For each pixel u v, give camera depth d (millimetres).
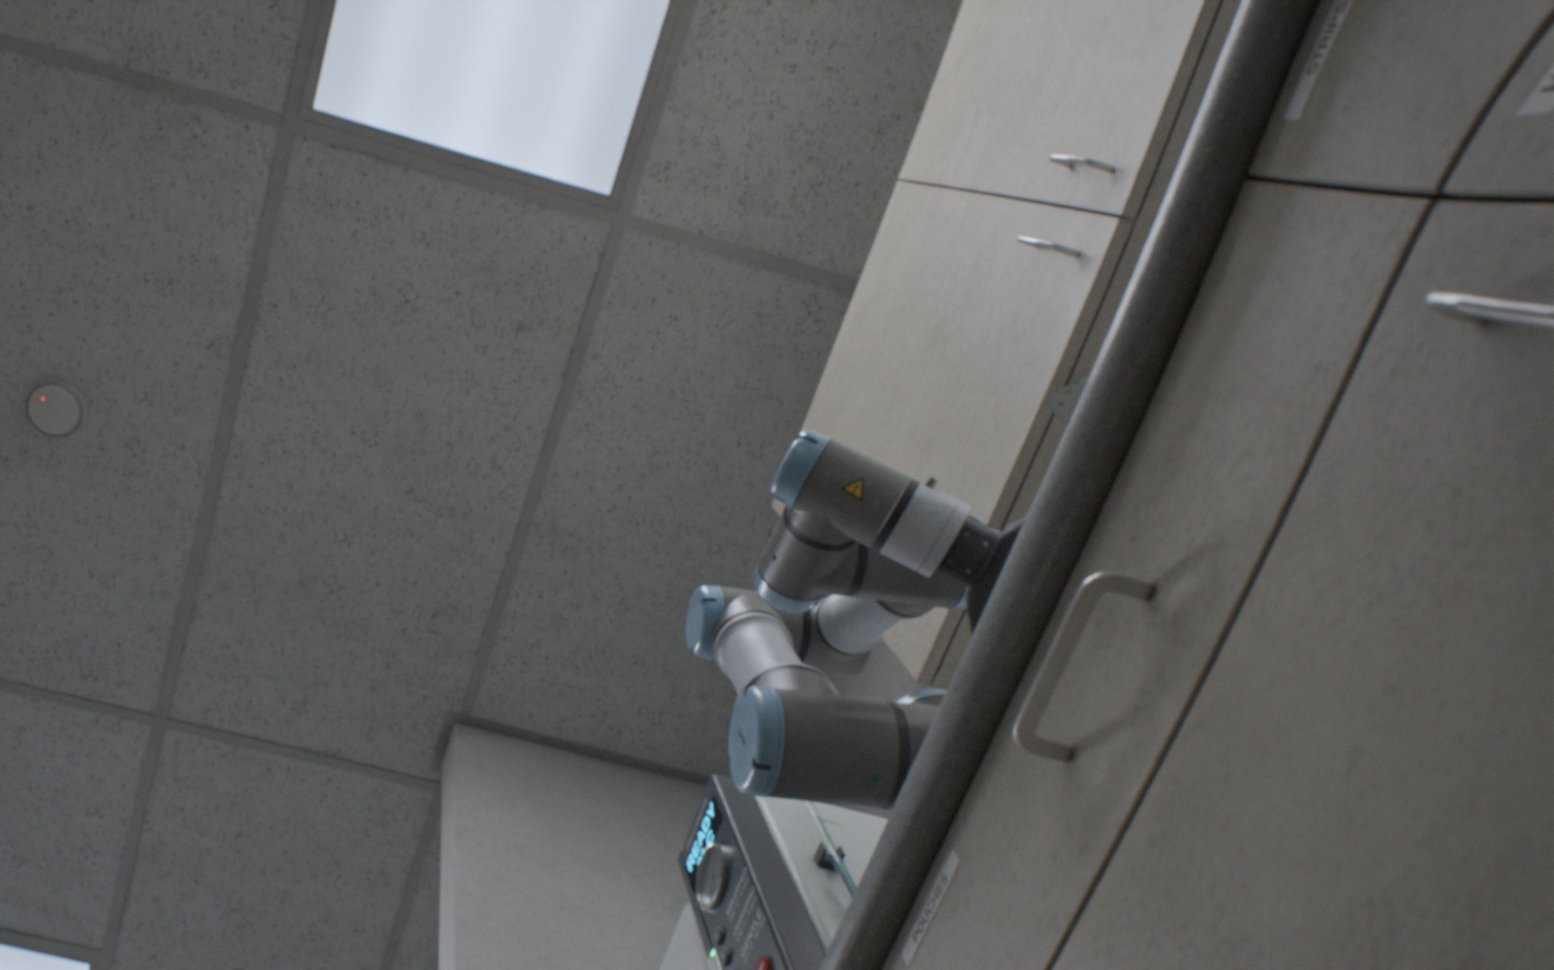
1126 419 701
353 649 2473
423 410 2302
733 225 2187
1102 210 1277
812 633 1199
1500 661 434
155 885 2665
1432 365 496
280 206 2178
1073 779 676
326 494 2360
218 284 2224
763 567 1039
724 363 2271
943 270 1634
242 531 2387
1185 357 670
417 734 2539
